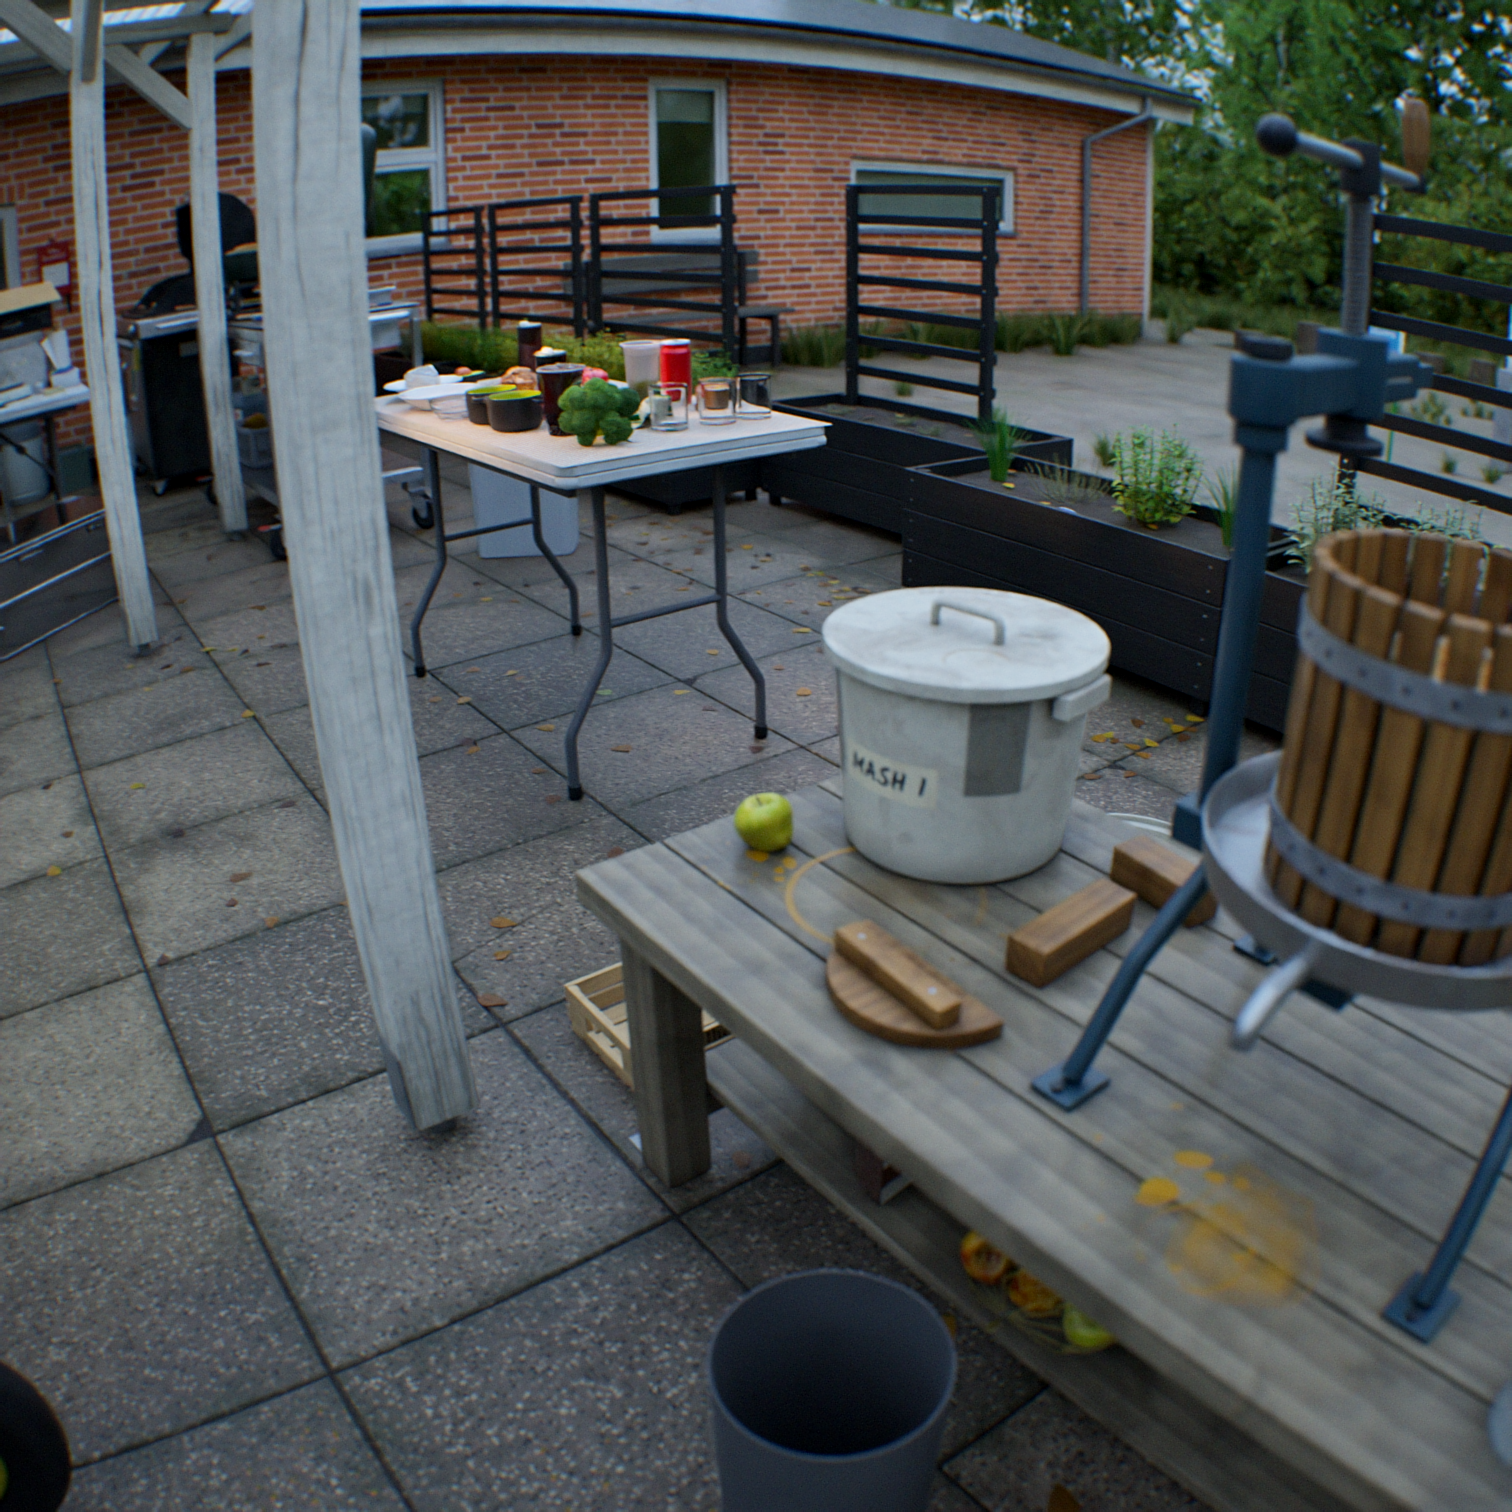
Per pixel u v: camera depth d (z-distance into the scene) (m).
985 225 3.892
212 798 2.530
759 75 7.849
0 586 3.335
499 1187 1.516
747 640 3.362
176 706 3.013
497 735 2.815
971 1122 0.997
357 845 1.351
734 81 7.756
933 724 1.250
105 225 2.808
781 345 8.859
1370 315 2.538
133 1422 1.094
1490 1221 0.820
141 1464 1.041
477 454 2.340
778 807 1.394
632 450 2.169
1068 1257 0.849
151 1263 1.329
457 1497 1.069
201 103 3.766
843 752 1.388
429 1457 1.115
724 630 2.609
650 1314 1.326
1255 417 0.854
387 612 1.278
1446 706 0.697
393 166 6.632
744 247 8.347
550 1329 1.299
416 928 1.439
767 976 1.198
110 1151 1.512
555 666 3.206
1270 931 0.801
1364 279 0.937
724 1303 1.343
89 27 2.426
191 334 5.250
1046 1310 1.108
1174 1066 1.048
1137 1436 0.980
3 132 5.000
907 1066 1.068
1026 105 9.456
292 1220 1.432
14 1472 0.859
